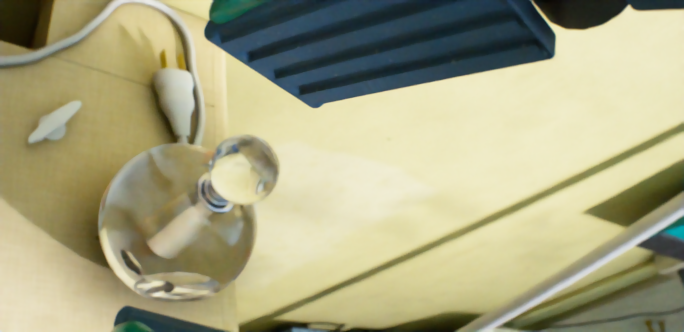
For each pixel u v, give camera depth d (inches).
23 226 11.66
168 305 13.03
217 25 3.50
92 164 13.31
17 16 16.44
